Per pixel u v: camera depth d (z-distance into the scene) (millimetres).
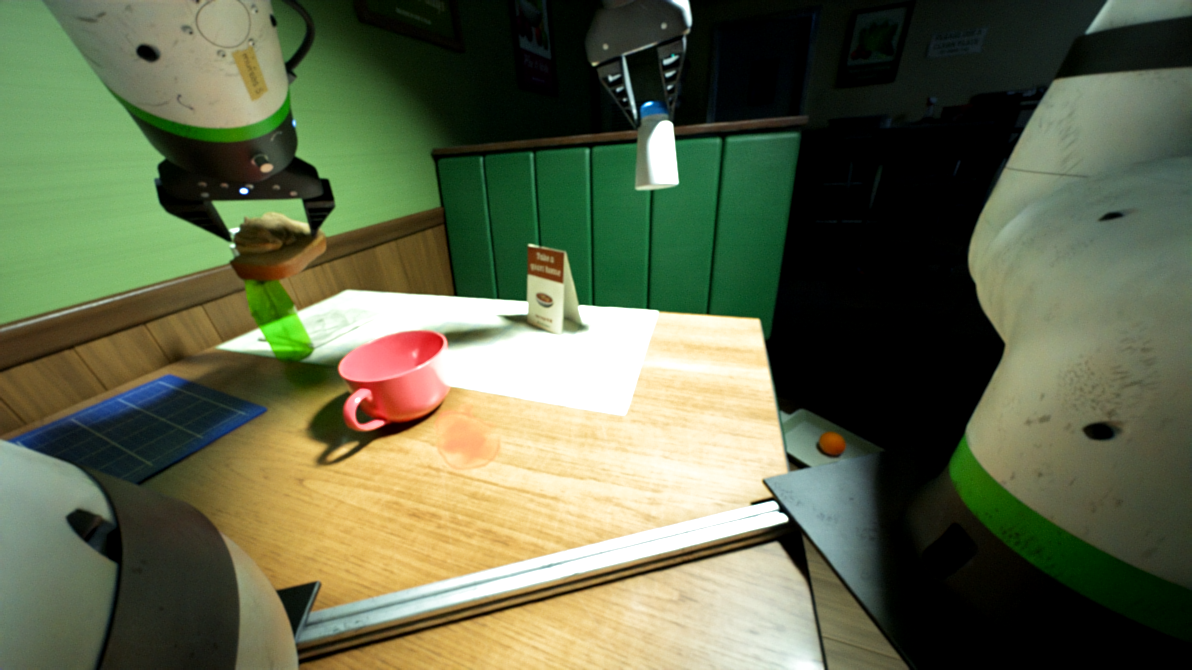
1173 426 149
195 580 80
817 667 239
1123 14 234
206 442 480
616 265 1211
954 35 3431
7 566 55
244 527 364
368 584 307
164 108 238
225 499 397
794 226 4313
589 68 2719
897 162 2355
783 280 2832
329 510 375
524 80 1856
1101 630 185
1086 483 175
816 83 3894
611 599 283
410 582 306
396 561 322
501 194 1263
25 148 545
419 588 281
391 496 385
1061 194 240
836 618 881
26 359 555
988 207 313
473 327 737
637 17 414
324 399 552
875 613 240
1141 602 172
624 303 1245
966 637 226
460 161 1274
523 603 285
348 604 275
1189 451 148
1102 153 242
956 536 248
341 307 894
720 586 286
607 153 1108
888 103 3785
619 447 422
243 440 482
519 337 684
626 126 2842
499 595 275
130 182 645
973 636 226
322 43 928
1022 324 208
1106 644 185
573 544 324
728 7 3848
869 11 3525
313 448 459
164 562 76
